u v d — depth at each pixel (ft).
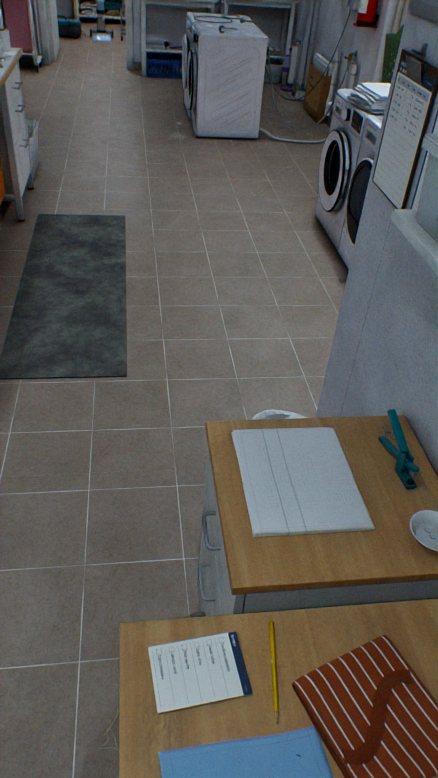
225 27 17.627
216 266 11.985
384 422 4.824
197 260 12.128
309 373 9.418
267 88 24.178
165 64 24.009
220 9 23.896
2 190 12.166
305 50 22.975
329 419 4.805
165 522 6.968
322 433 4.613
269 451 4.430
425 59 4.447
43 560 6.460
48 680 5.484
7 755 4.988
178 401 8.670
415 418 4.750
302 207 14.693
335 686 3.103
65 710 5.293
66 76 23.376
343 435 4.669
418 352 4.673
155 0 22.649
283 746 2.899
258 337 10.108
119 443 7.921
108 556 6.556
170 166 16.300
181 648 3.230
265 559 3.729
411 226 3.362
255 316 10.620
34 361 9.139
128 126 18.865
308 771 2.822
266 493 4.105
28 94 20.957
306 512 3.999
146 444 7.942
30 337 9.619
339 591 3.760
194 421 8.360
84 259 11.791
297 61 24.082
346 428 4.735
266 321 10.517
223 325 10.320
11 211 13.327
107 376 8.985
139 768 2.785
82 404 8.472
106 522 6.909
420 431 4.672
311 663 3.233
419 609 3.533
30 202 13.781
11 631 5.820
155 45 24.380
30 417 8.189
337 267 12.323
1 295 10.571
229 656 3.214
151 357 9.454
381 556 3.808
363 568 3.728
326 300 11.237
